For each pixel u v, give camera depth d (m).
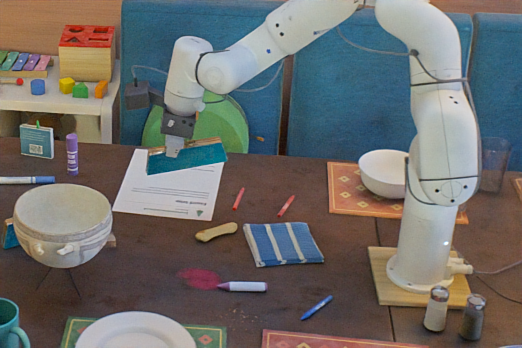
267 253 1.948
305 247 1.969
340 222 2.061
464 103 1.622
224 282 1.874
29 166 2.269
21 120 3.077
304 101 2.552
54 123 2.913
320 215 2.085
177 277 1.888
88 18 2.915
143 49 2.568
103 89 2.698
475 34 2.460
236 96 2.581
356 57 2.478
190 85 1.851
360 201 2.127
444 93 1.639
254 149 2.636
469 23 2.437
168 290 1.851
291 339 1.718
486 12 2.743
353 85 2.507
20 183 2.195
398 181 2.183
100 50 2.750
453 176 1.642
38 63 2.849
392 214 2.080
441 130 1.609
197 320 1.772
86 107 2.668
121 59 2.605
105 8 2.893
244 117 2.456
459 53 1.649
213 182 2.205
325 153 2.593
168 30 2.542
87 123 3.052
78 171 2.249
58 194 1.884
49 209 1.884
